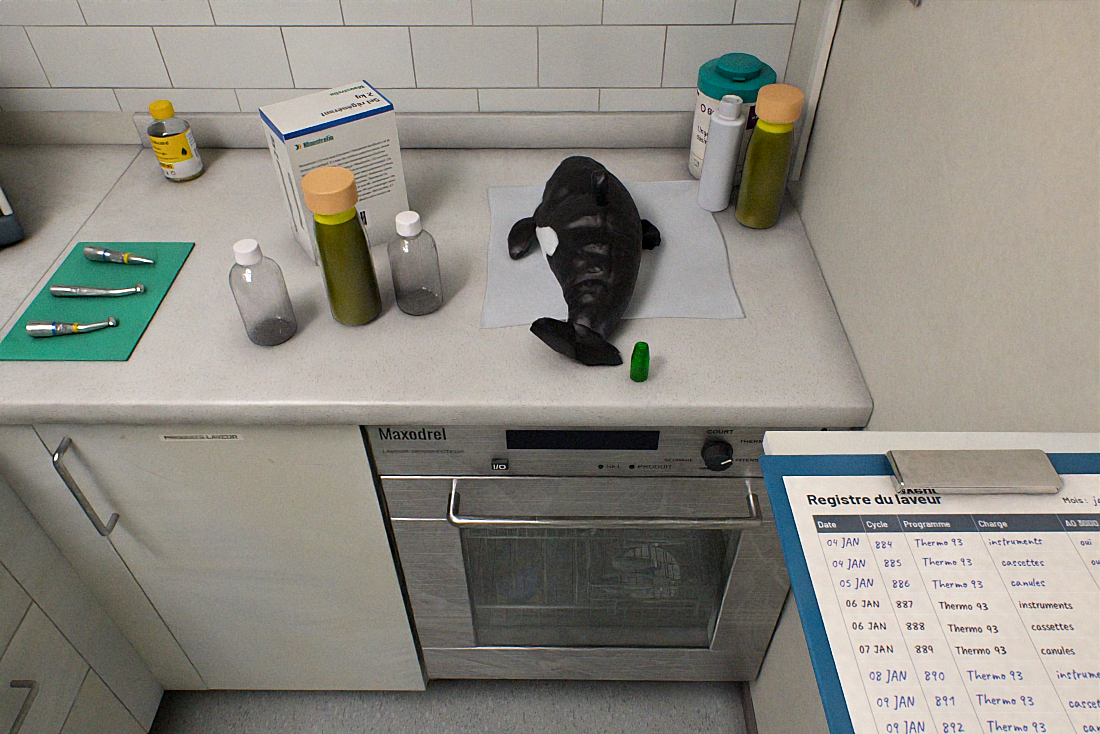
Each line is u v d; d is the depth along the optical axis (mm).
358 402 925
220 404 928
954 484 439
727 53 1258
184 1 1216
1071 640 382
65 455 1029
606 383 943
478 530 1628
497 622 1504
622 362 964
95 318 1033
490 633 1388
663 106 1319
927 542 422
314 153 1018
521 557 1549
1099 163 539
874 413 916
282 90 1310
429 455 1016
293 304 1057
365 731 1534
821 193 1103
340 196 896
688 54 1260
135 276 1098
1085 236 553
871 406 915
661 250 1138
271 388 942
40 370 969
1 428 994
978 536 425
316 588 1244
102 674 1292
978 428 691
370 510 1102
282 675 1450
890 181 875
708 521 1030
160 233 1181
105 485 1071
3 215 1128
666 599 1347
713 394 928
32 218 1213
